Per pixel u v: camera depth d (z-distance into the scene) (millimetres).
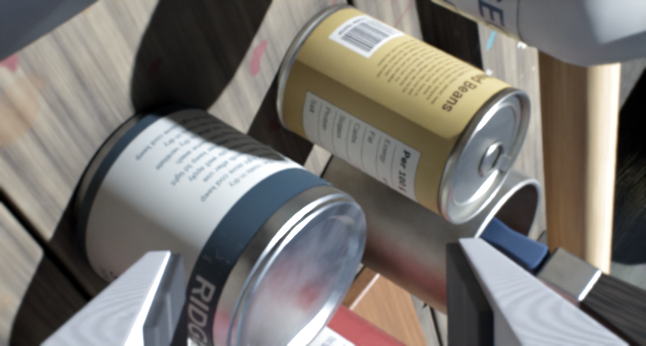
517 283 148
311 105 581
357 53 573
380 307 820
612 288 626
